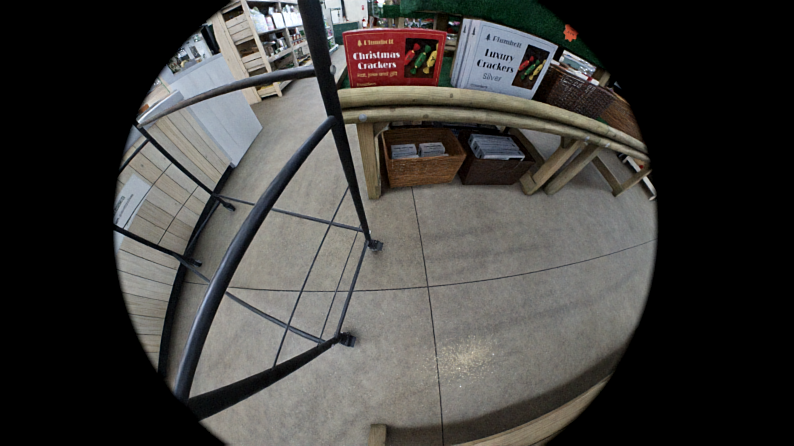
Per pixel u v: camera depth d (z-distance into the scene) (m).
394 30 0.351
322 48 0.167
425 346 0.659
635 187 1.169
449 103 0.519
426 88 0.484
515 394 0.513
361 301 0.765
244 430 0.426
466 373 0.589
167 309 0.632
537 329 0.647
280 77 0.209
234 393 0.132
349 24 4.591
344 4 4.159
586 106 0.473
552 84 0.451
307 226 0.975
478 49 0.381
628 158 1.295
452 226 0.952
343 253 0.887
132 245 0.454
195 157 0.861
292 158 0.202
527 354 0.596
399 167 0.931
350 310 0.745
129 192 0.437
